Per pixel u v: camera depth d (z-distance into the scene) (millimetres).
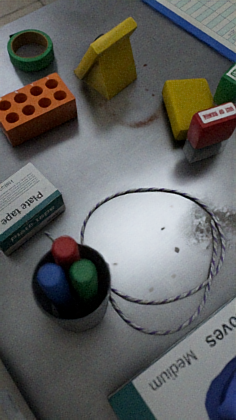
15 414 275
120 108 501
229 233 426
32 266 408
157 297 395
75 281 265
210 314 388
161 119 494
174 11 578
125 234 425
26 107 462
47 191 402
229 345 311
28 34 537
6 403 272
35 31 535
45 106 479
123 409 290
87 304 330
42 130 479
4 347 372
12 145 471
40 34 533
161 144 477
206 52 547
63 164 463
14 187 403
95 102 505
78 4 588
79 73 501
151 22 573
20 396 327
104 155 470
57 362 367
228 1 590
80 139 479
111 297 390
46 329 380
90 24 569
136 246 419
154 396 294
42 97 465
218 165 465
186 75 528
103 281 370
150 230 427
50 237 418
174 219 433
